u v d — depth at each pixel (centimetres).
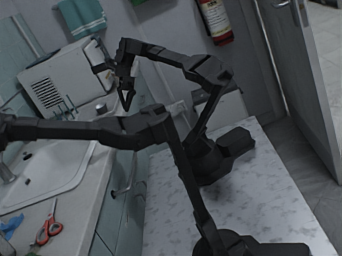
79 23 216.6
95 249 89.6
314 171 193.7
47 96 181.9
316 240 74.4
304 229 78.2
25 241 91.1
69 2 210.3
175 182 116.8
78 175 110.8
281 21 173.3
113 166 123.4
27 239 91.6
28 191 131.5
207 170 110.1
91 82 178.8
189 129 262.5
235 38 229.3
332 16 408.6
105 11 220.1
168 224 99.5
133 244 114.4
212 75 84.4
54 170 151.3
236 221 89.2
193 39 229.3
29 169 138.7
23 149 164.9
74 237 83.2
